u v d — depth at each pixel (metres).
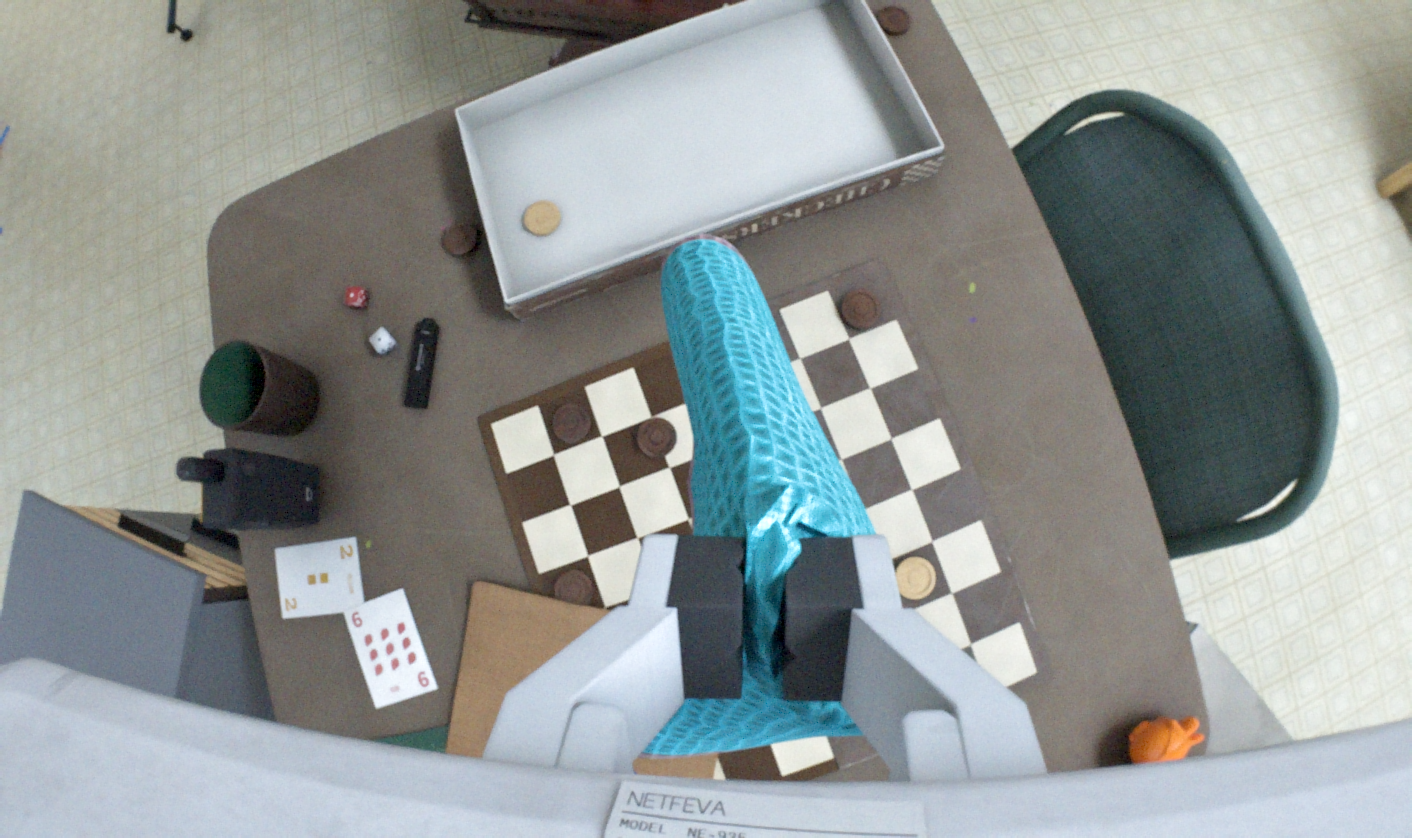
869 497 0.532
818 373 0.558
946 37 0.602
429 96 1.530
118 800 0.053
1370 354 1.093
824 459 0.135
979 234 0.561
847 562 0.093
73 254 1.641
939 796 0.052
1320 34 1.233
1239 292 0.502
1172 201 0.535
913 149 0.580
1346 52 1.214
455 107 0.664
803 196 0.550
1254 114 1.228
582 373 0.590
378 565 0.584
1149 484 0.597
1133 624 0.480
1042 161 0.634
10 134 1.815
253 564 0.603
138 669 0.596
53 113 1.786
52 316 1.612
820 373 0.557
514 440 0.585
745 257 0.588
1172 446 0.571
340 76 1.589
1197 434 0.547
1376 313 1.104
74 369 1.561
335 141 1.549
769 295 0.579
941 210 0.570
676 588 0.091
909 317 0.557
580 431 0.571
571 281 0.568
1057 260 0.547
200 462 0.463
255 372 0.610
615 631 0.084
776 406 0.136
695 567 0.095
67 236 1.659
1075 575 0.496
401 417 0.607
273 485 0.532
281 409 0.565
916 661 0.074
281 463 0.550
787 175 0.592
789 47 0.617
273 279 0.659
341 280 0.645
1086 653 0.482
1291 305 0.445
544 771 0.059
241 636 0.679
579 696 0.075
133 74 1.742
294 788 0.056
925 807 0.051
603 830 0.052
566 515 0.566
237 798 0.054
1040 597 0.498
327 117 1.569
